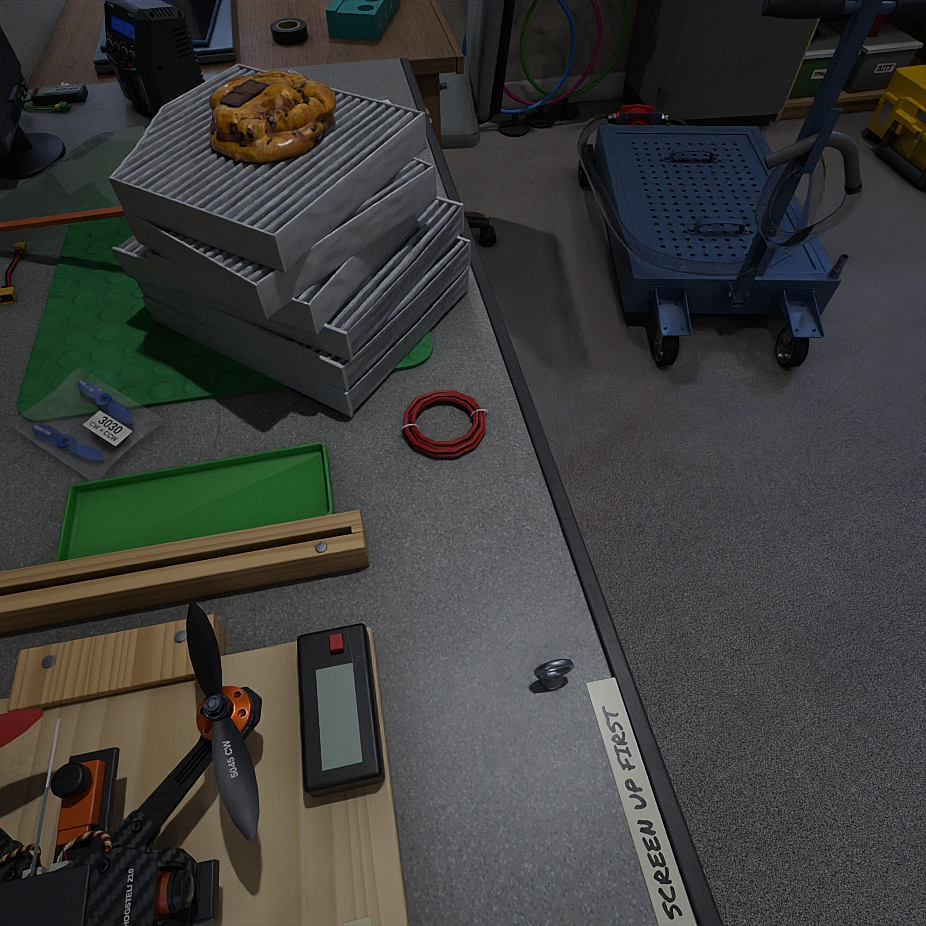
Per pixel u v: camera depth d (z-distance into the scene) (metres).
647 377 1.614
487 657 0.415
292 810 0.344
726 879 0.972
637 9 2.312
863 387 1.594
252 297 0.432
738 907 0.951
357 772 0.335
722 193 1.807
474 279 0.652
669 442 1.487
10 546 0.464
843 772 1.062
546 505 0.486
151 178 0.448
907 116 2.145
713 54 2.114
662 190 1.816
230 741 0.302
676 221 1.723
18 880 0.251
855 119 2.448
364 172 0.464
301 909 0.318
